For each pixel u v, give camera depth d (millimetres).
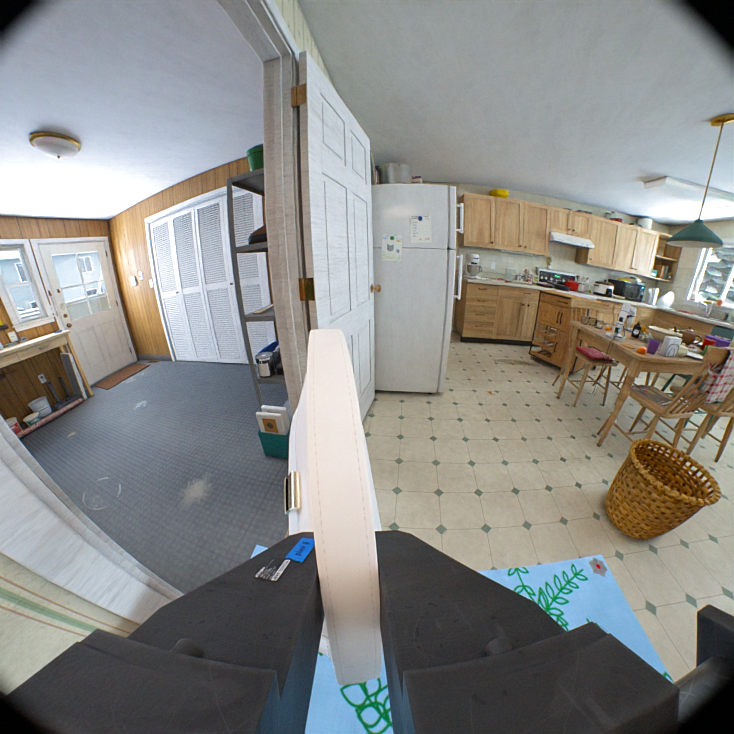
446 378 2384
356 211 1228
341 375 93
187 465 1334
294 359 1044
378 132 1610
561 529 833
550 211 2497
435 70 822
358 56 750
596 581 206
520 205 2577
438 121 1362
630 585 511
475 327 3182
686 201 1394
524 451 1376
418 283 1726
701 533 554
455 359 2810
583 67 579
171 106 859
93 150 950
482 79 833
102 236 2258
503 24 494
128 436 1523
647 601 442
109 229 2334
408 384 2085
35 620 105
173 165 1575
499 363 2666
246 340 1298
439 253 1607
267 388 2306
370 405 2006
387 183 1513
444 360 1939
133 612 203
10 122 496
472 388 2178
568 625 171
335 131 835
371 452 1510
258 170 903
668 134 752
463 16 494
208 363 2946
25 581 109
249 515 1060
